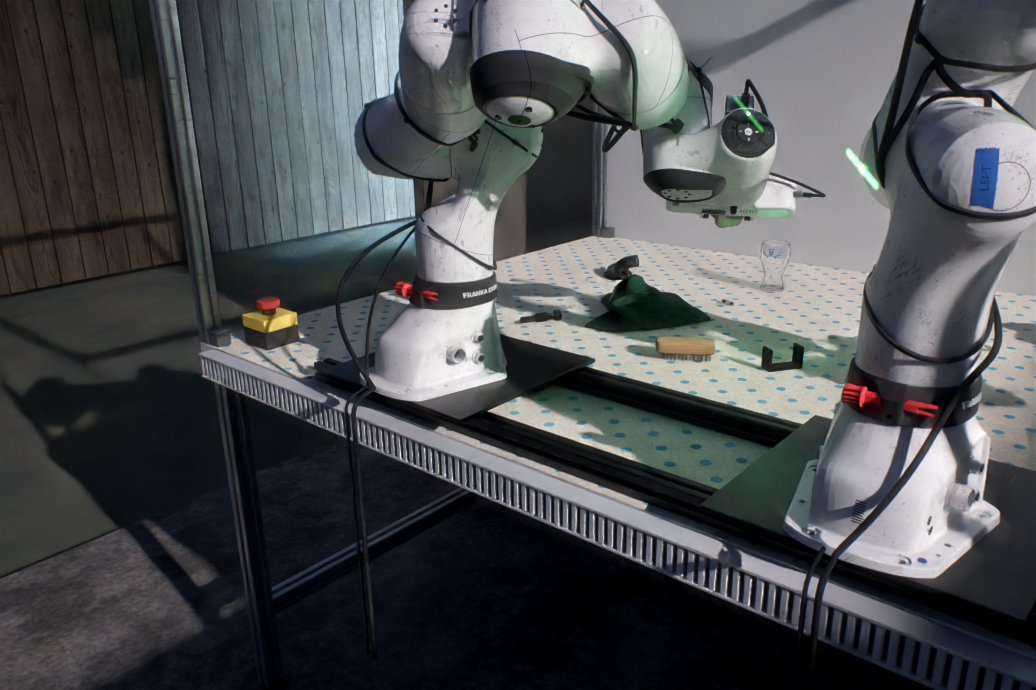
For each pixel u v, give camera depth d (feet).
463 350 3.755
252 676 5.846
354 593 6.748
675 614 6.423
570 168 7.953
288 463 8.989
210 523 7.827
